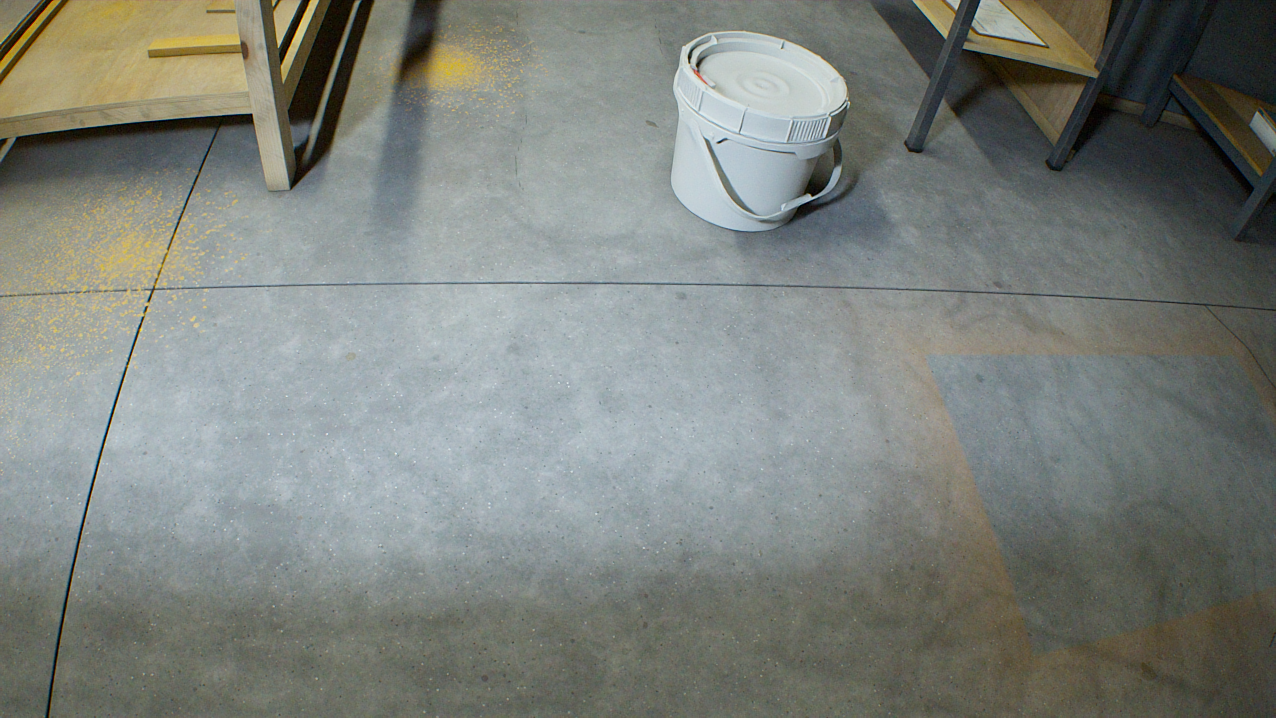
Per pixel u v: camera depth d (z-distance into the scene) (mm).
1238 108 1887
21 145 1444
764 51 1425
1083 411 1273
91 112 1262
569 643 939
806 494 1110
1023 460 1189
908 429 1204
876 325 1342
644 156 1571
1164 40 1891
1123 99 2078
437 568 981
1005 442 1209
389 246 1334
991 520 1111
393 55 1741
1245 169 1689
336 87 1637
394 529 1008
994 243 1543
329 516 1007
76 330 1145
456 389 1160
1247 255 1726
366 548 986
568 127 1609
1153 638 995
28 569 883
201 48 1365
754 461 1137
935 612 1008
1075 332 1403
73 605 867
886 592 1022
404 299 1261
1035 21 1677
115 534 941
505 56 1775
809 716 905
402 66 1711
